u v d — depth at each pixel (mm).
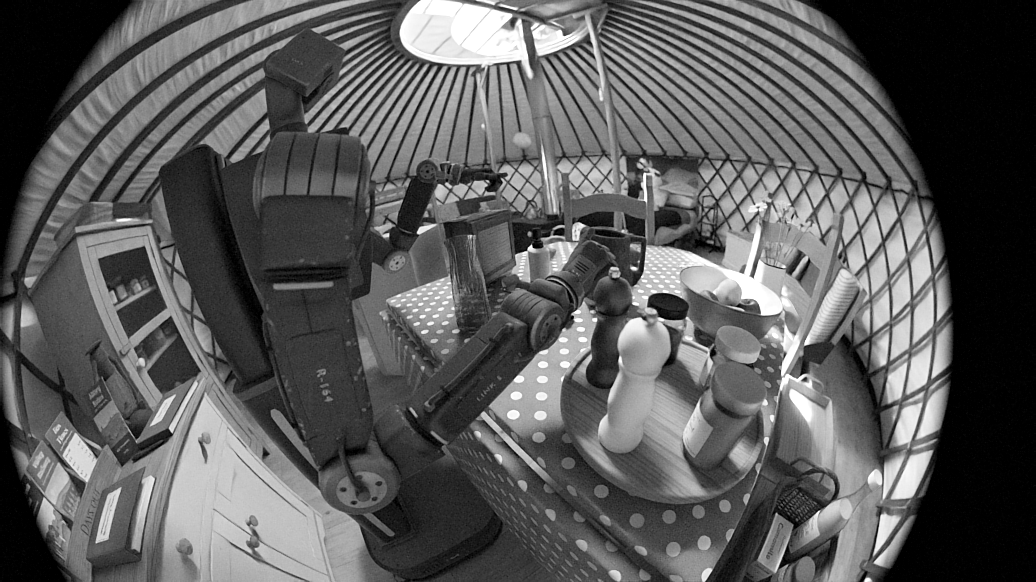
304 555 583
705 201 3048
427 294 853
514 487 346
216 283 245
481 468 479
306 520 766
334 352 214
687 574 137
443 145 4099
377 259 741
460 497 744
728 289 371
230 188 195
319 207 168
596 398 330
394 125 3034
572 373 377
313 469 405
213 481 396
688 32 699
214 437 490
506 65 2293
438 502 736
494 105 3185
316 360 207
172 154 849
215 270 239
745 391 157
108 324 293
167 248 1309
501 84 2708
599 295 288
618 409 231
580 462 293
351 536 832
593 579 234
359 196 191
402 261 804
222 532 321
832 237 292
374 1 748
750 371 172
